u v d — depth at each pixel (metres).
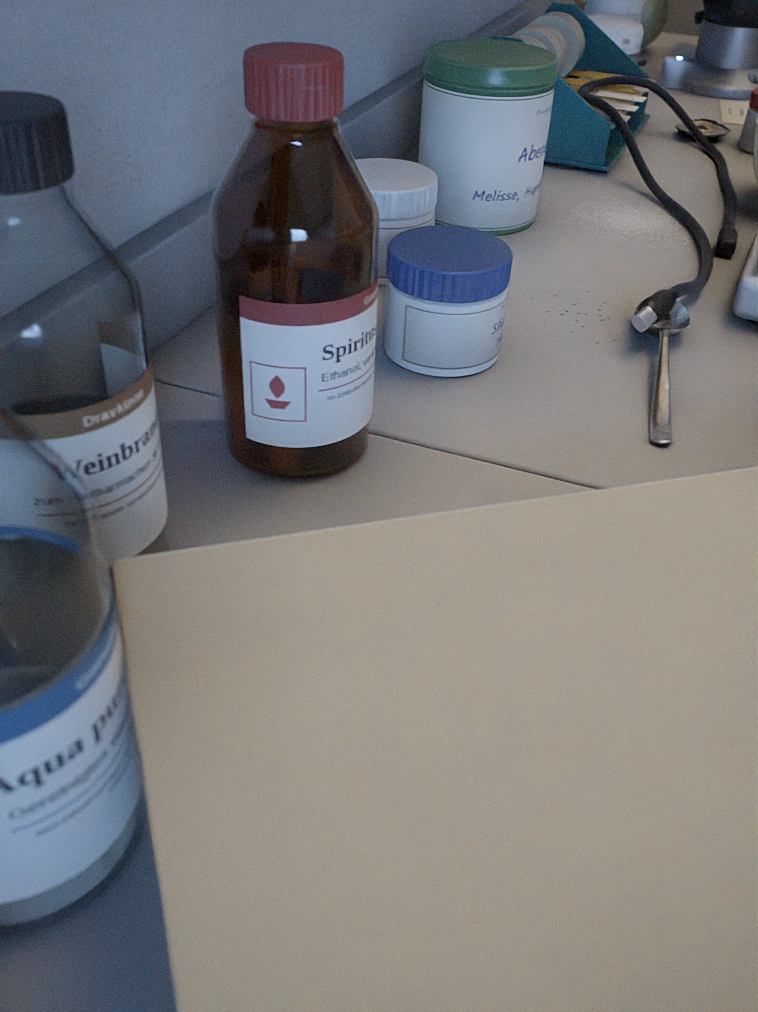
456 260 0.435
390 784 0.192
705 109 0.884
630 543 0.271
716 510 0.288
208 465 0.390
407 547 0.265
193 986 0.155
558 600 0.247
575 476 0.395
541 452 0.409
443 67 0.559
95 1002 0.218
